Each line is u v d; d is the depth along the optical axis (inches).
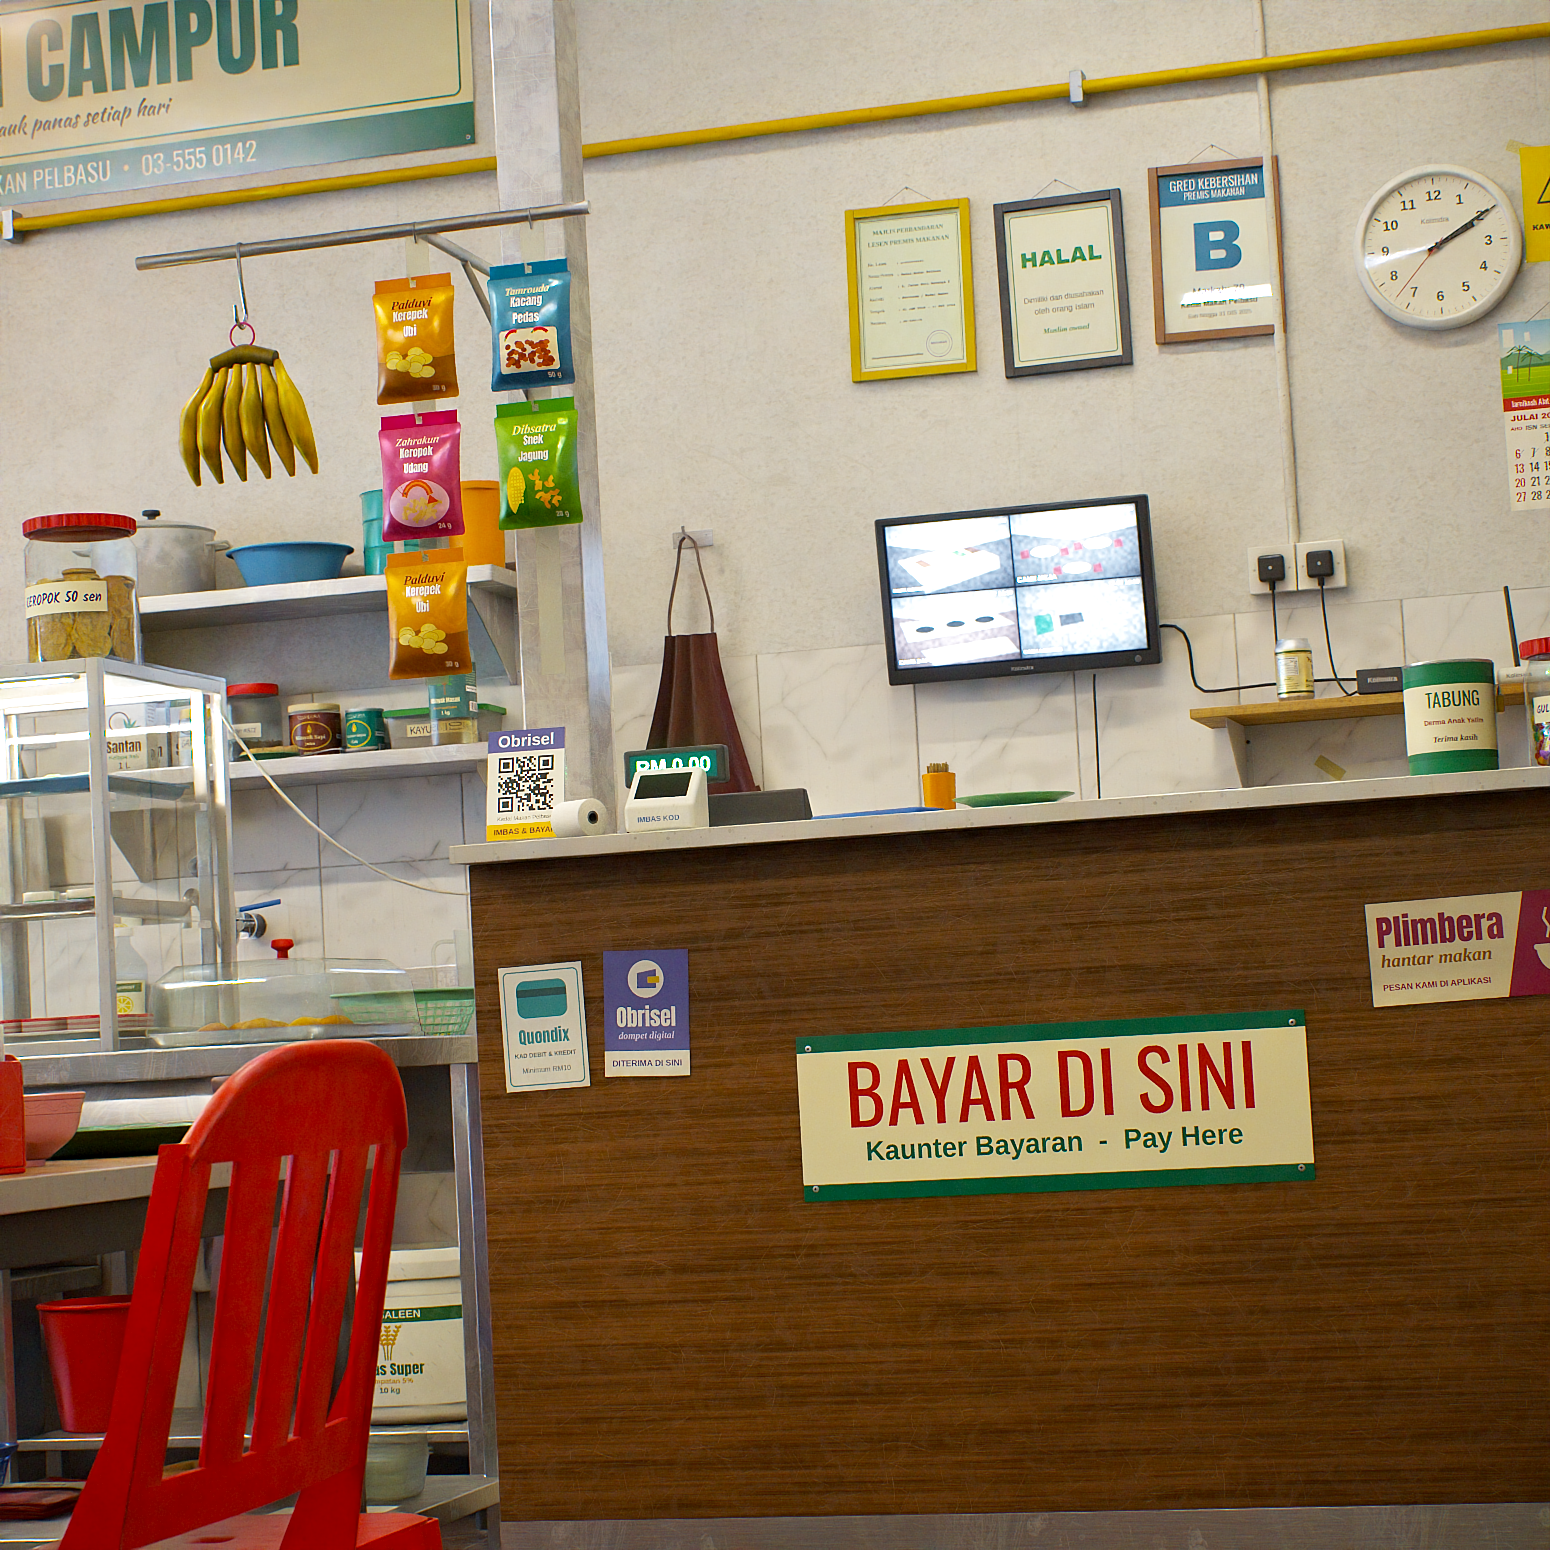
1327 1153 160.28
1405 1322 158.85
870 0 260.39
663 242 263.71
